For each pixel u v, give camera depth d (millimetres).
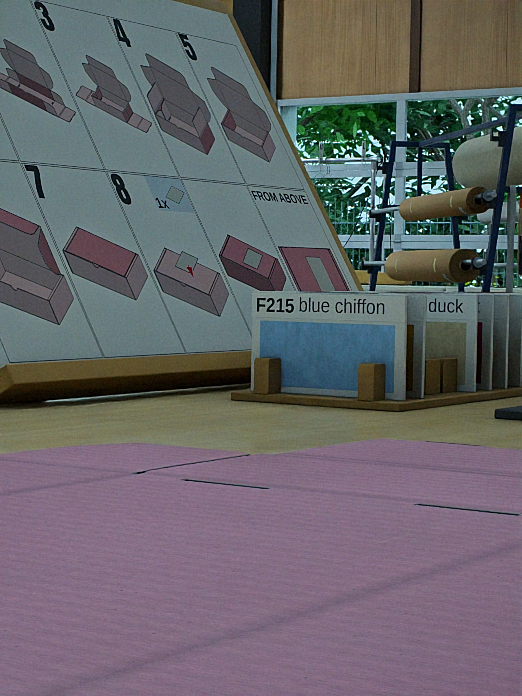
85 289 947
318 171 14054
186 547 411
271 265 1131
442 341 962
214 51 1225
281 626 322
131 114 1085
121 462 591
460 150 8978
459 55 13344
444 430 767
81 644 303
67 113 1025
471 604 346
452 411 876
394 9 13665
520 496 518
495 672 287
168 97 1135
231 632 316
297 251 1171
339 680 279
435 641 310
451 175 9438
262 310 926
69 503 485
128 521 452
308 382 911
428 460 615
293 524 452
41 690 270
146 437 710
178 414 827
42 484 527
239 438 713
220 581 367
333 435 734
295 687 274
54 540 418
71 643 303
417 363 897
